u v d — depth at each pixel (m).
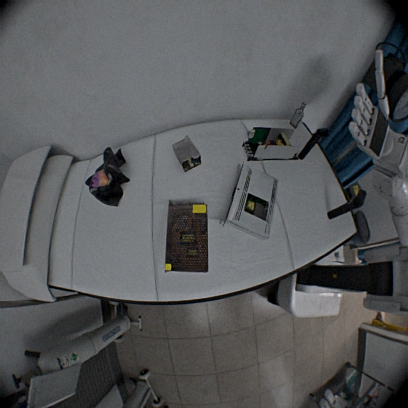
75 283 0.268
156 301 0.255
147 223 0.325
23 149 0.239
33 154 0.246
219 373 0.588
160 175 0.376
